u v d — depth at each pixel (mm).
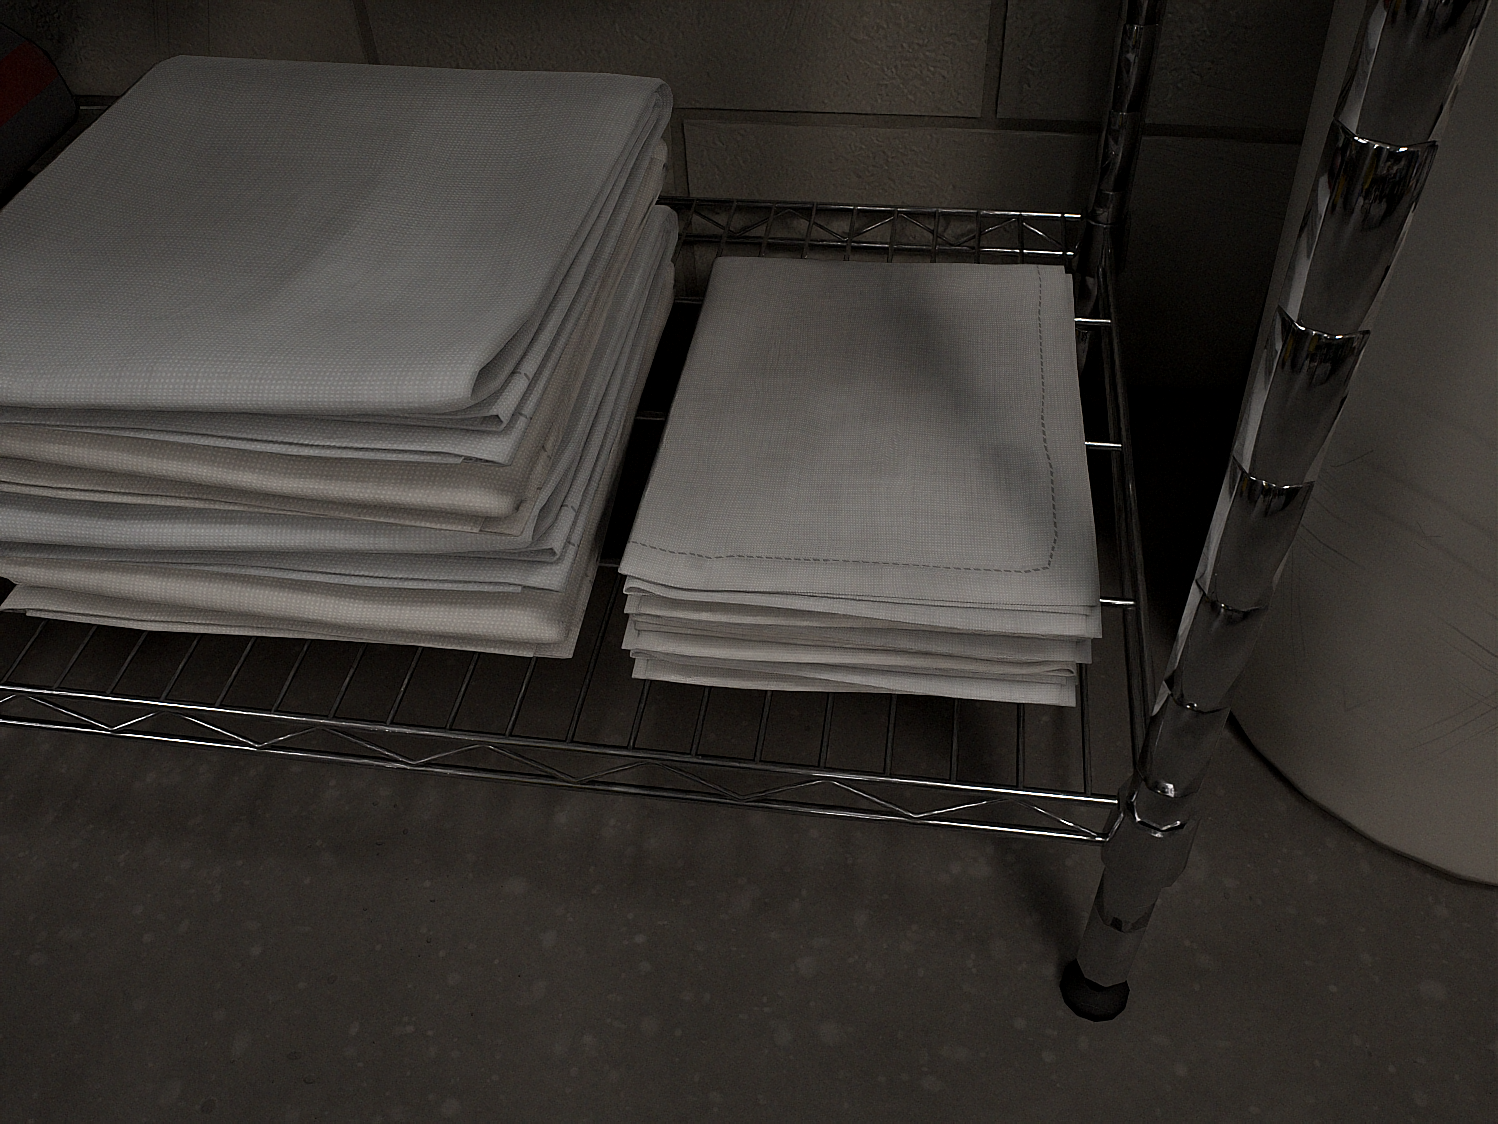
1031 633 466
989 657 497
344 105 615
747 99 792
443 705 729
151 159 588
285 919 636
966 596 477
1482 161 415
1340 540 550
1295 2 700
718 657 507
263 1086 575
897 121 792
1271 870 631
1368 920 610
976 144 791
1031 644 490
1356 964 594
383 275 514
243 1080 577
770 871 644
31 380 460
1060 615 470
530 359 477
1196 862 637
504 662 750
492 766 697
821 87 779
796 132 803
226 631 555
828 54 763
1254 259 818
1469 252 434
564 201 539
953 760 496
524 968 612
